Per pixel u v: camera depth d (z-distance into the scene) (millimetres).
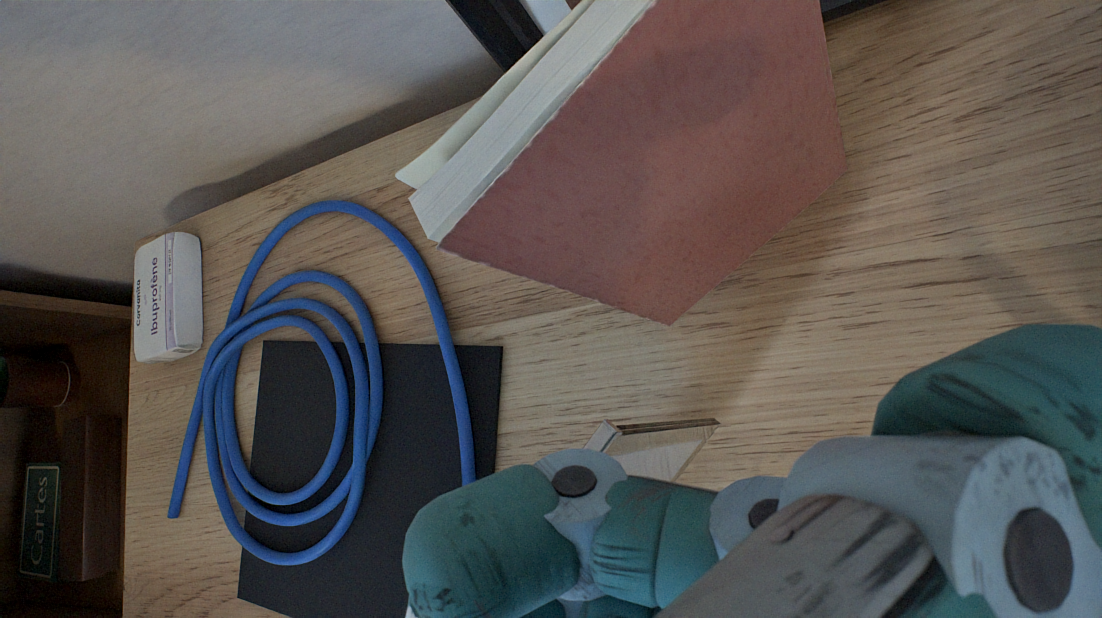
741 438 277
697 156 181
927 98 255
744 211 236
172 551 472
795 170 233
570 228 172
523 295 342
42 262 726
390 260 394
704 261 255
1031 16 241
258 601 414
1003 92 242
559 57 131
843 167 262
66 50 370
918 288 249
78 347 929
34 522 864
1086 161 227
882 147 262
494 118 138
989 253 239
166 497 484
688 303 287
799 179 242
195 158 516
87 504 787
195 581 455
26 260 715
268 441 427
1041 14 239
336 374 391
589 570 91
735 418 279
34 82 397
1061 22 236
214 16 355
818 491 60
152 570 483
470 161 140
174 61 390
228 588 436
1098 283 222
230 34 371
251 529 426
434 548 84
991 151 242
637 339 306
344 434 386
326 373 406
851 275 262
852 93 270
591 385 316
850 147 268
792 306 272
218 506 451
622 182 168
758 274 281
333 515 389
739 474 275
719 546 80
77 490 795
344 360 400
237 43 379
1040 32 239
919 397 63
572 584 91
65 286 825
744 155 198
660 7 124
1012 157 239
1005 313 234
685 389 292
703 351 289
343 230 419
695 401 289
